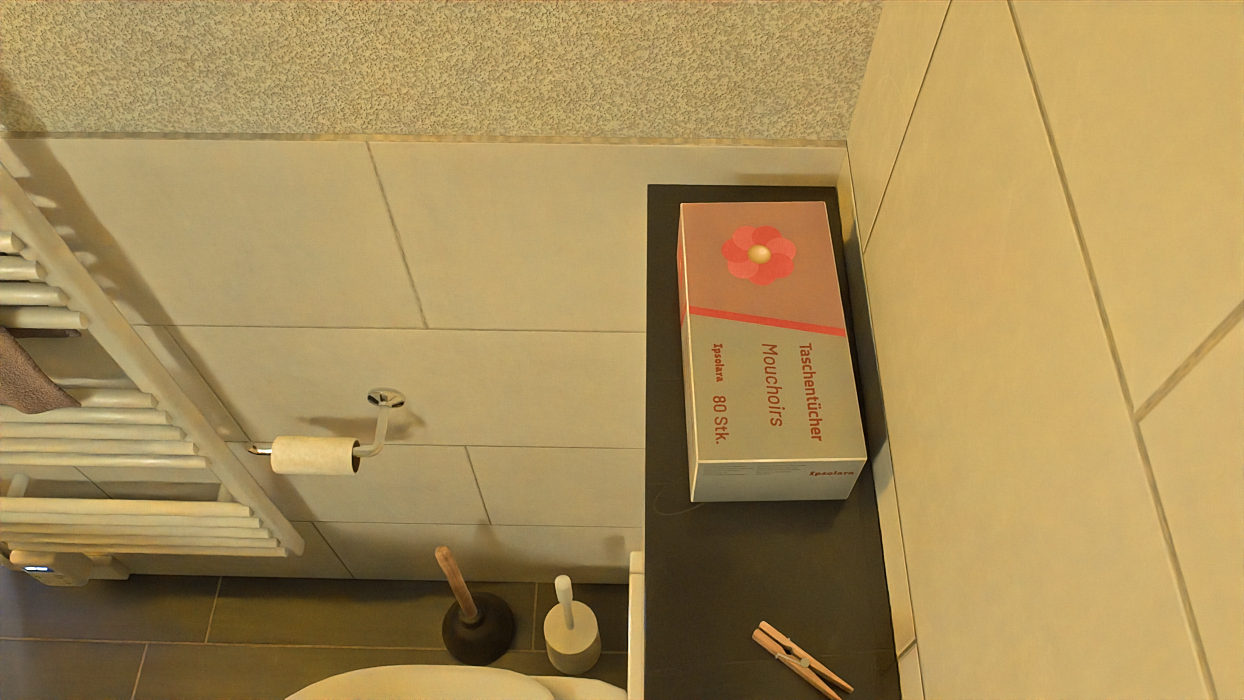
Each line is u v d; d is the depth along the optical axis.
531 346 1.103
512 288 1.005
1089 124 0.378
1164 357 0.322
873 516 0.693
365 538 1.652
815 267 0.724
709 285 0.716
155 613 1.807
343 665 1.757
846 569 0.673
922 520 0.589
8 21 0.726
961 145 0.528
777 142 0.819
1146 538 0.331
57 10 0.717
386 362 1.140
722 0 0.701
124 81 0.777
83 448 1.191
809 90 0.774
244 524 1.404
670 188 0.857
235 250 0.957
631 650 0.710
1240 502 0.279
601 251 0.948
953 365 0.536
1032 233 0.432
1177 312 0.314
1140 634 0.334
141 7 0.714
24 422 1.159
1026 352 0.436
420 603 1.819
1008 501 0.455
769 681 0.632
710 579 0.669
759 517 0.693
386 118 0.809
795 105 0.788
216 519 1.404
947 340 0.547
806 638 0.647
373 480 1.439
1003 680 0.456
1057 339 0.404
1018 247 0.447
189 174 0.861
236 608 1.813
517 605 1.817
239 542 1.475
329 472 1.169
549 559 1.726
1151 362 0.330
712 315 0.701
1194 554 0.302
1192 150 0.307
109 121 0.816
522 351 1.113
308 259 0.968
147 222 0.921
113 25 0.729
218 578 1.843
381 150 0.831
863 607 0.658
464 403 1.224
